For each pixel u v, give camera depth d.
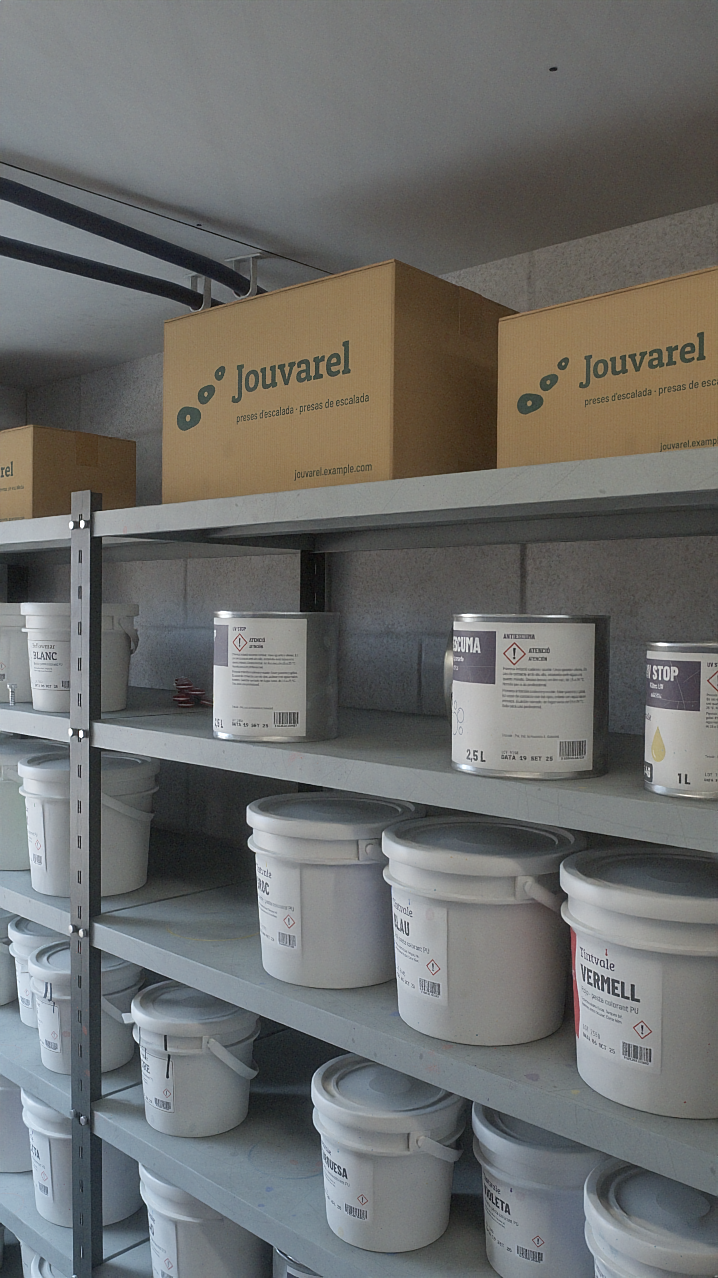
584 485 0.910
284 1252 1.189
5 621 1.713
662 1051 0.894
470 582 1.589
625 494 0.883
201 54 0.974
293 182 1.271
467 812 1.426
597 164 1.206
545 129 1.120
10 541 1.597
